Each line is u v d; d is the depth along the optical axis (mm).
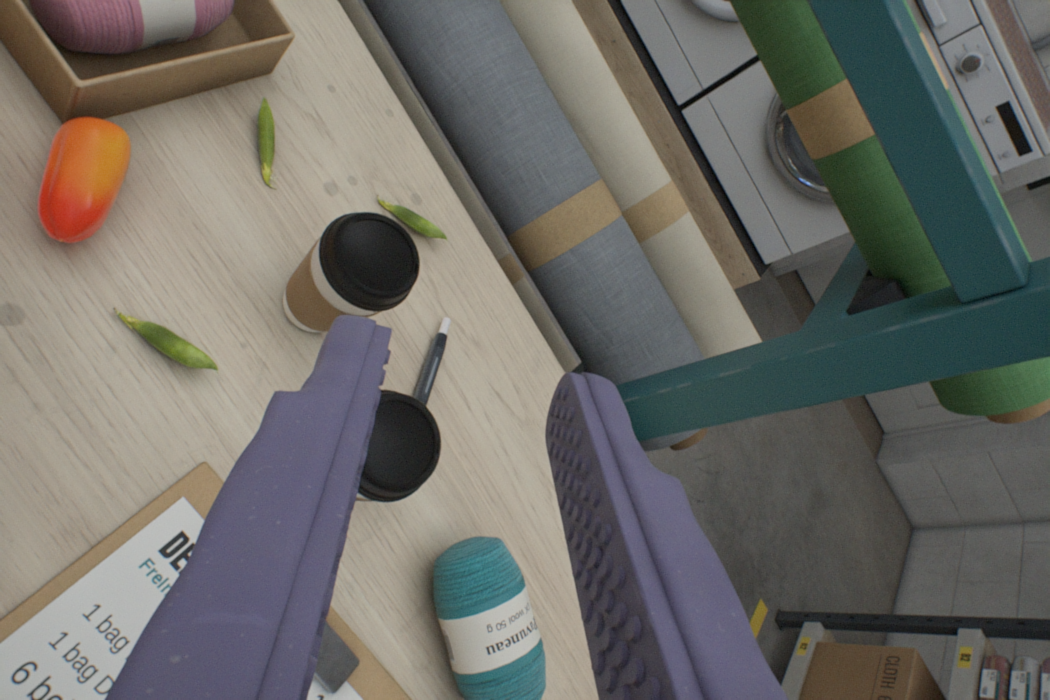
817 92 543
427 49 739
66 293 390
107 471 378
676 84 2174
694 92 2153
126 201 426
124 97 420
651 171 910
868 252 594
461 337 571
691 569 86
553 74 882
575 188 763
